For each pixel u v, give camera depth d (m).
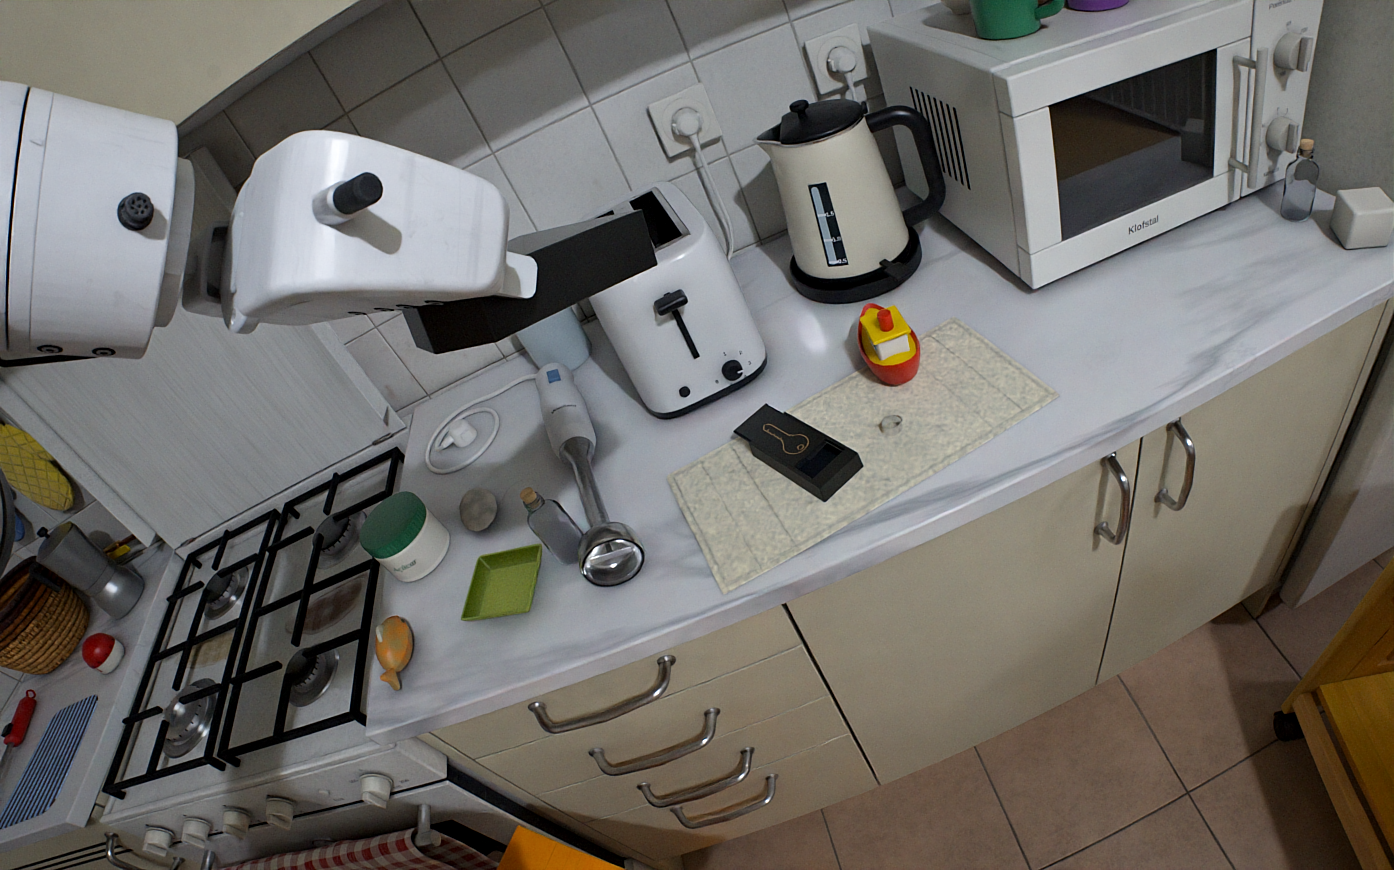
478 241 0.210
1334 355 0.670
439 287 0.203
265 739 0.716
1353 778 0.878
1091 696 1.210
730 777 0.961
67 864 0.836
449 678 0.674
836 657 0.794
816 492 0.661
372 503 0.985
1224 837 0.914
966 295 0.801
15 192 0.143
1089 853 1.004
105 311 0.174
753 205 1.031
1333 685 0.856
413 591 0.790
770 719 0.861
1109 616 0.917
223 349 0.926
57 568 0.933
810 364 0.816
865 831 1.205
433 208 0.198
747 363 0.808
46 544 0.926
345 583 0.933
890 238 0.834
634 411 0.877
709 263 0.729
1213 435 0.700
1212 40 0.576
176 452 1.006
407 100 0.831
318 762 0.704
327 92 0.797
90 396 0.912
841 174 0.774
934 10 0.807
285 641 0.890
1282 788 0.920
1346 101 0.618
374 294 0.194
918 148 0.789
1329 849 0.829
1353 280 0.574
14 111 0.145
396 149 0.189
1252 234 0.682
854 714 0.905
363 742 0.712
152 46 0.459
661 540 0.707
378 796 0.720
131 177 0.168
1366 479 0.806
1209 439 0.703
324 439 1.052
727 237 1.056
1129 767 1.080
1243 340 0.590
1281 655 1.075
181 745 0.804
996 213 0.747
